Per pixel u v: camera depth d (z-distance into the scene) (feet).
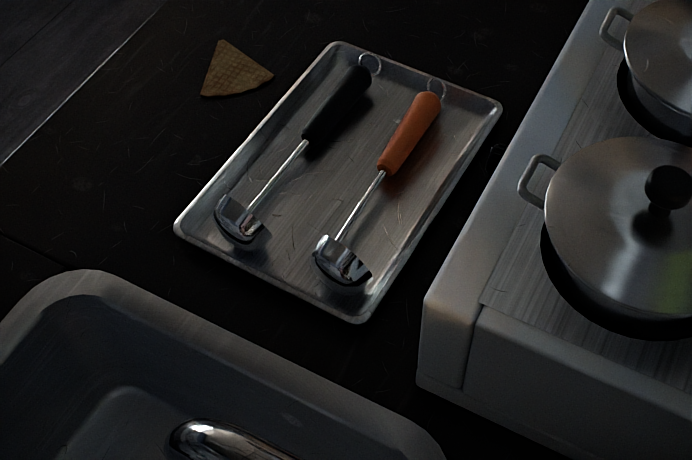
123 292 2.104
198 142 2.407
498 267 1.638
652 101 1.821
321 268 1.980
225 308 2.076
